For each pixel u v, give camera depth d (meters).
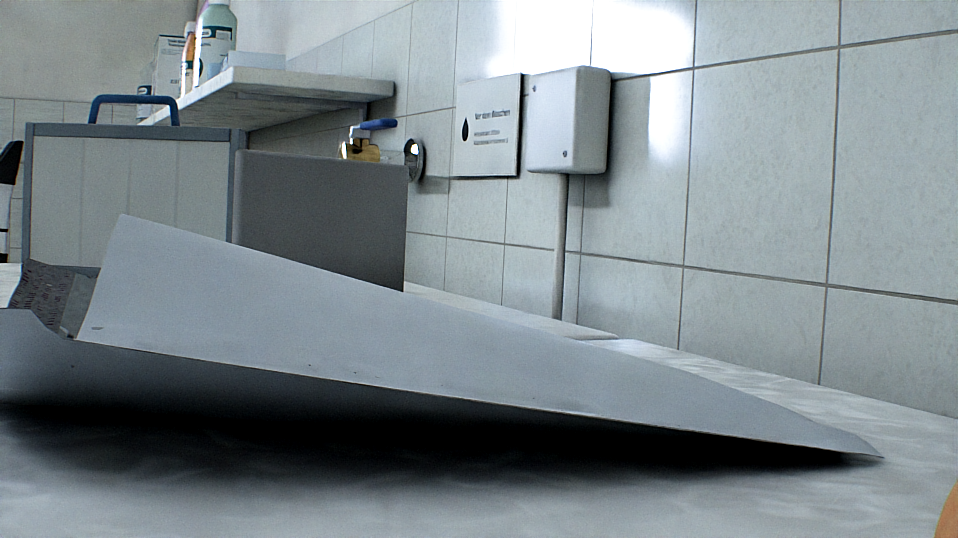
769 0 0.642
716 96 0.694
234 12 2.386
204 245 0.365
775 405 0.397
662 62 0.754
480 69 1.054
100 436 0.331
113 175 0.921
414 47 1.233
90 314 0.303
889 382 0.546
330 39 1.600
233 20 1.761
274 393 0.322
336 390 0.313
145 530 0.241
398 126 1.278
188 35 2.145
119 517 0.249
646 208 0.772
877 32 0.556
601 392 0.344
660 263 0.754
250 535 0.245
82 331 0.292
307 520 0.260
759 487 0.314
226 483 0.288
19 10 2.721
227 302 0.330
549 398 0.328
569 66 0.883
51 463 0.293
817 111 0.602
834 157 0.589
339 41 1.529
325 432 0.362
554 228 0.904
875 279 0.558
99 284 0.320
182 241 0.362
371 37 1.387
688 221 0.723
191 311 0.319
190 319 0.314
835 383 0.585
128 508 0.257
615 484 0.312
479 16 1.059
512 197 0.981
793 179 0.622
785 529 0.270
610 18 0.822
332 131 1.549
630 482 0.315
